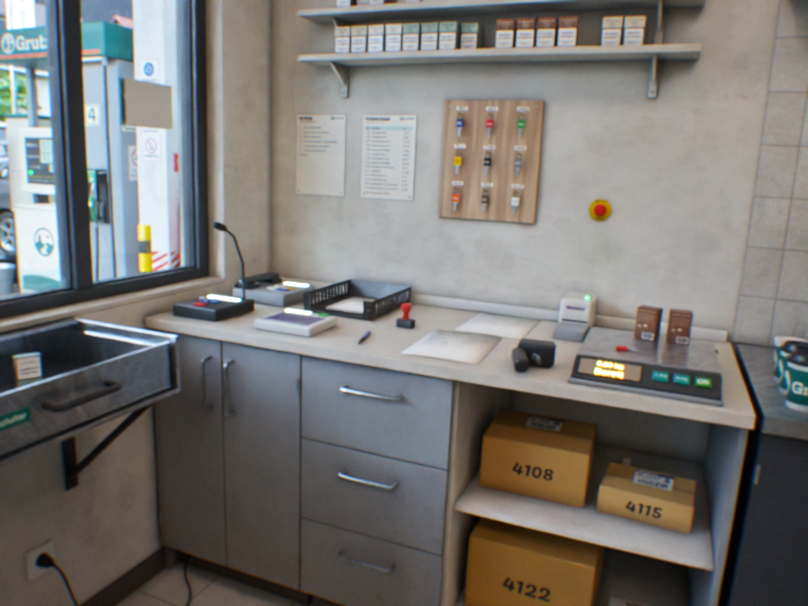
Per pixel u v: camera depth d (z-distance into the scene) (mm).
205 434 1982
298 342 1765
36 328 1605
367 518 1802
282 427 1861
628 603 1833
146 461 2059
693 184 1944
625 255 2057
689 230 1971
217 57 2171
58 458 1739
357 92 2316
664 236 2002
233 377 1899
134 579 2051
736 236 1922
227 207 2289
